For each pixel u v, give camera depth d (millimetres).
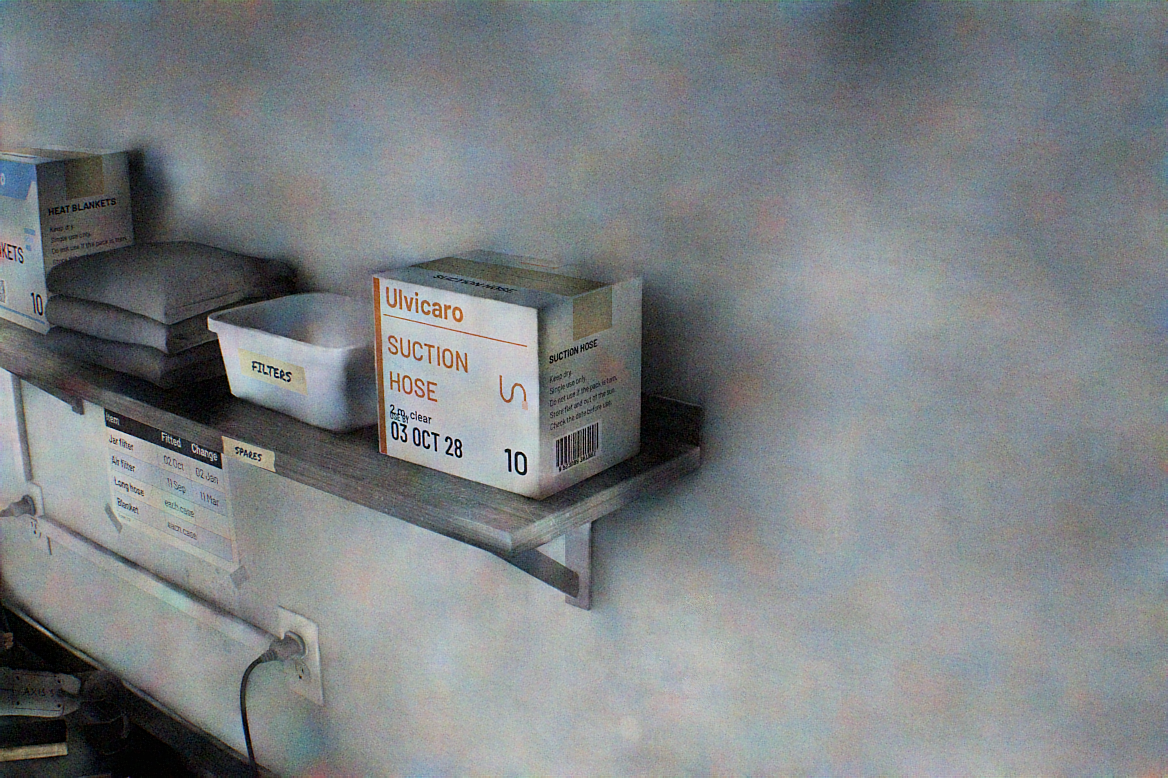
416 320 1012
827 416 1014
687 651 1159
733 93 999
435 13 1174
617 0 1046
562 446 987
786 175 987
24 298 1454
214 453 1562
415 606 1386
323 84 1291
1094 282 854
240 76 1372
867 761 1062
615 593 1198
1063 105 839
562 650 1259
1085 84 826
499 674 1326
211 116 1420
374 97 1248
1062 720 940
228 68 1383
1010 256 889
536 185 1145
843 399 1001
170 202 1508
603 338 1006
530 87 1124
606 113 1080
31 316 1450
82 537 1834
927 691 1011
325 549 1464
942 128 898
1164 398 840
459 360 995
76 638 1952
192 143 1454
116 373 1290
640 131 1062
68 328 1335
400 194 1255
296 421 1150
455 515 954
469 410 1001
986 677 974
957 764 1007
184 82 1440
